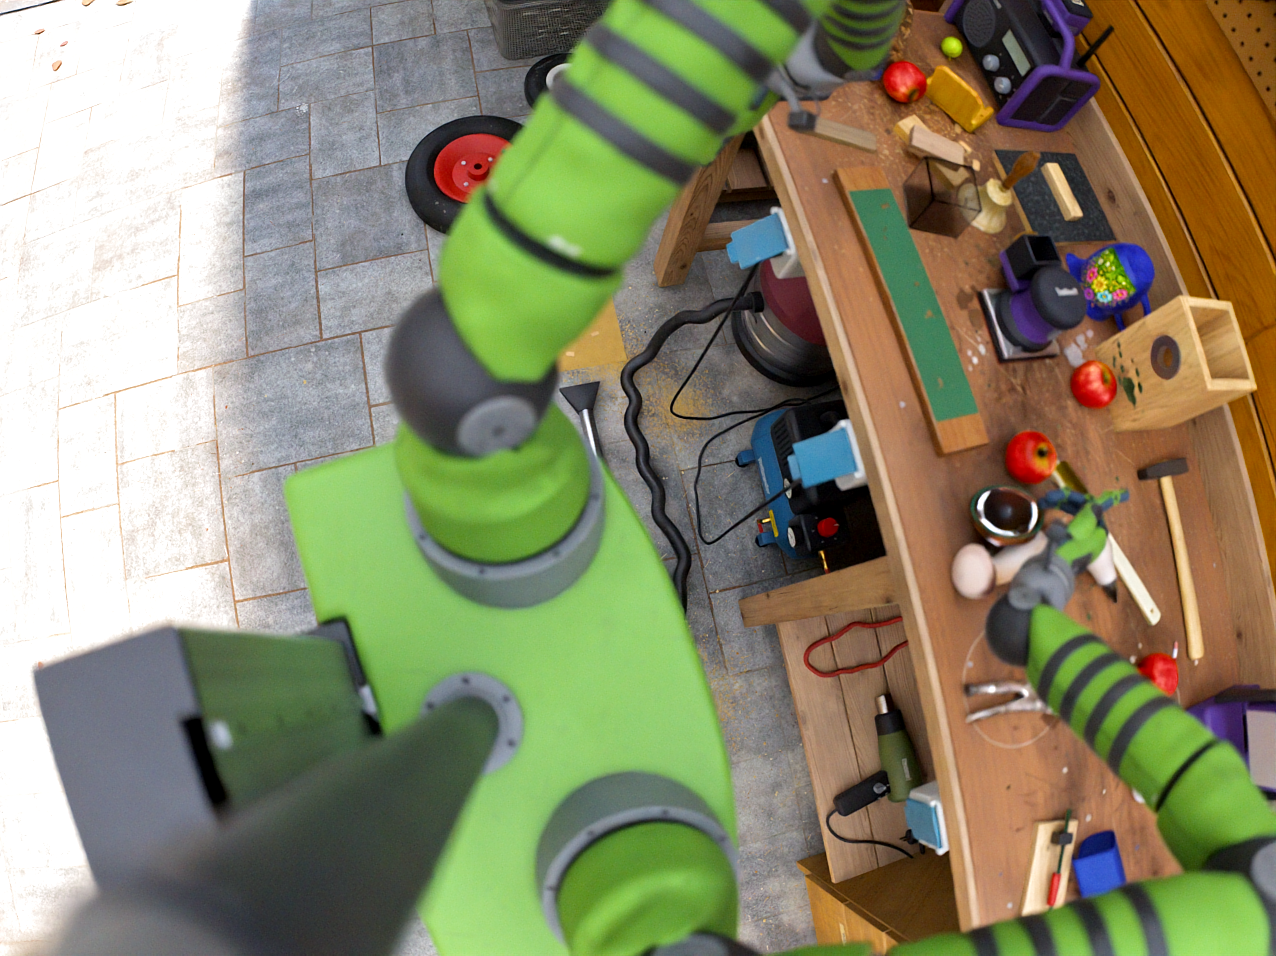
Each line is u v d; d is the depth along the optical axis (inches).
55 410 63.78
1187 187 34.17
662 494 68.86
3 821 54.40
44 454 62.75
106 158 69.99
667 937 17.49
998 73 39.53
